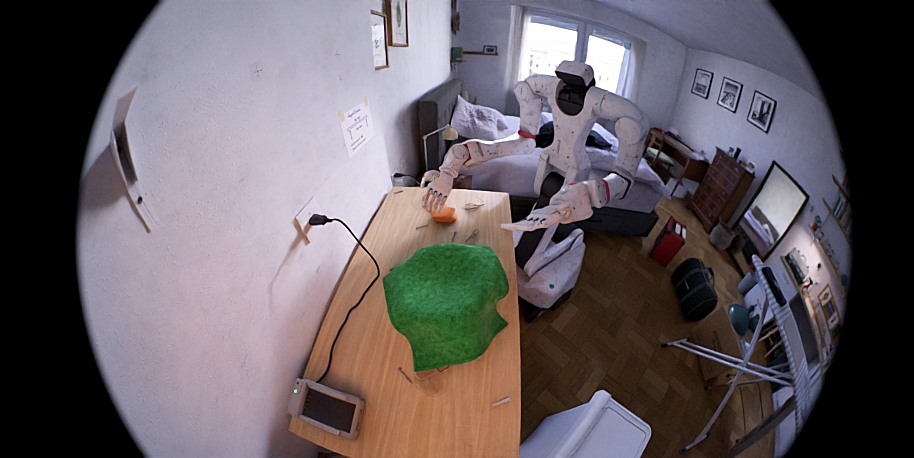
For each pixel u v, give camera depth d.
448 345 0.450
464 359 0.443
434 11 1.348
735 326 0.726
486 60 2.947
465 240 0.751
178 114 0.108
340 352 0.473
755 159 1.199
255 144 0.288
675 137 2.732
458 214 0.863
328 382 0.413
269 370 0.326
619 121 0.539
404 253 0.717
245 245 0.299
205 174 0.192
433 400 0.413
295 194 0.433
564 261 1.222
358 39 0.506
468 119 1.922
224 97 0.184
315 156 0.483
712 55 1.316
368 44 0.571
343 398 0.353
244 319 0.285
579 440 0.447
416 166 1.661
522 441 0.835
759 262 0.517
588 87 0.581
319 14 0.304
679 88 2.433
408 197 0.941
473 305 0.463
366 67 0.610
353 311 0.560
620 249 1.811
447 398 0.417
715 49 1.125
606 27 2.143
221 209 0.237
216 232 0.230
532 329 1.311
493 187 1.731
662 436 0.673
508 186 1.715
